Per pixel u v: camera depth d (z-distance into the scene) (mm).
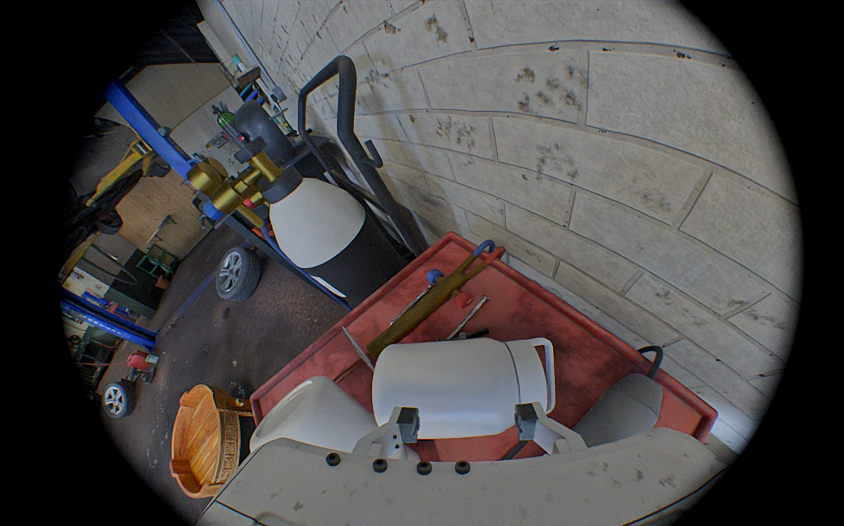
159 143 1318
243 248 1805
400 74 269
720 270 118
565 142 182
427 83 251
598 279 280
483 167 313
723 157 77
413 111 325
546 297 262
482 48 159
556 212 264
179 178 3261
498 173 298
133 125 1031
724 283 119
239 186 296
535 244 354
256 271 1816
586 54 105
